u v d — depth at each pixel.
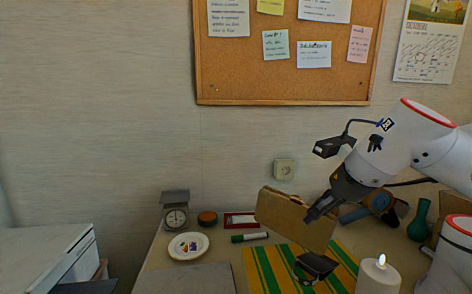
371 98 0.847
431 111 0.296
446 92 0.886
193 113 0.768
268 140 0.834
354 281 0.515
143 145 0.773
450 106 0.905
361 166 0.342
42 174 0.752
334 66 0.779
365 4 0.739
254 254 0.610
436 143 0.277
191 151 0.803
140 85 0.721
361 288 0.443
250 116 0.799
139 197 0.822
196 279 0.483
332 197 0.399
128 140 0.762
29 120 0.703
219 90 0.746
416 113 0.273
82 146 0.746
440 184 1.006
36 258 0.441
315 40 0.747
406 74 0.831
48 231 0.538
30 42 0.649
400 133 0.291
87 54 0.677
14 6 0.622
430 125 0.267
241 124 0.803
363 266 0.444
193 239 0.672
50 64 0.670
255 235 0.675
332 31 0.747
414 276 0.533
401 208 0.826
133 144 0.768
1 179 0.738
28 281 0.383
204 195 0.857
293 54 0.749
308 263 0.544
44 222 0.796
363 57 0.782
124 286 0.915
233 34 0.701
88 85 0.700
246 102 0.764
